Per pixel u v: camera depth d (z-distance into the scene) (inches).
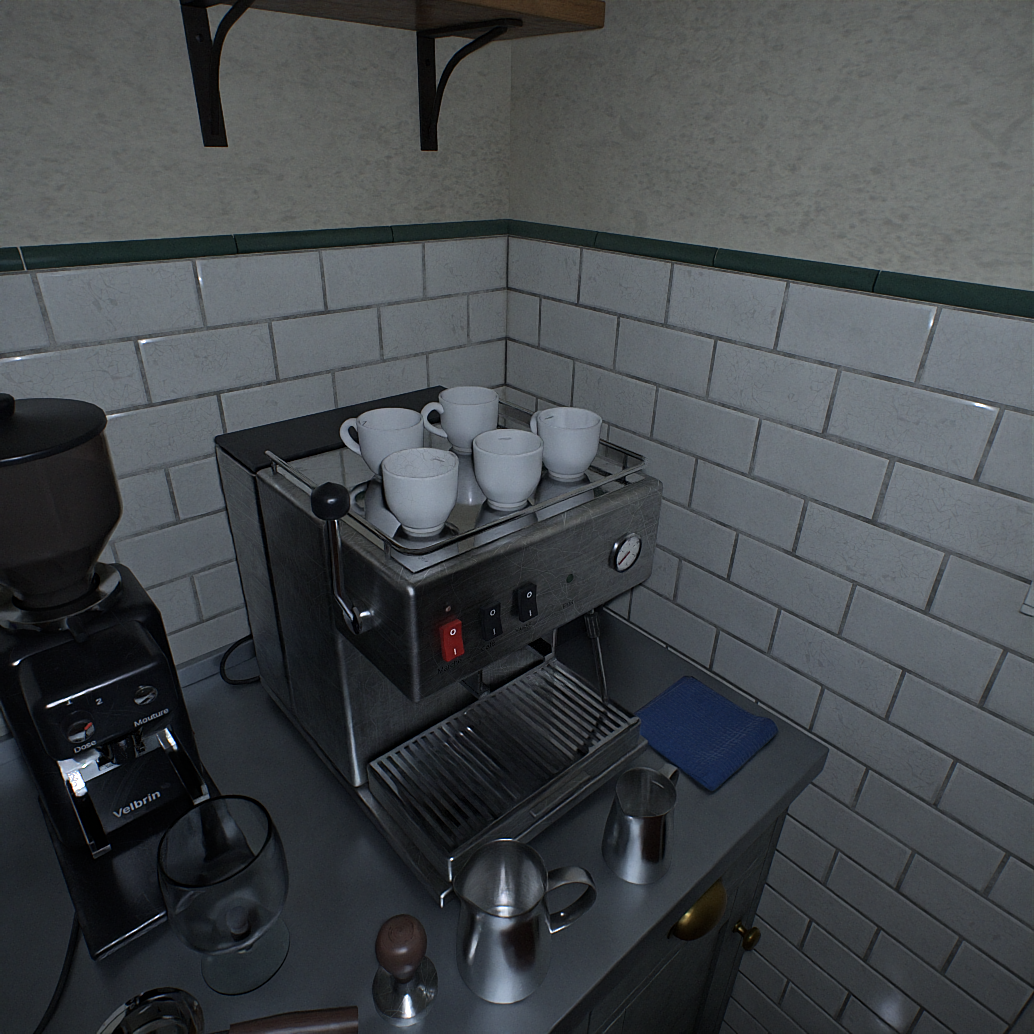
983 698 27.80
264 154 30.14
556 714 31.26
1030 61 21.16
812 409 29.47
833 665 32.44
